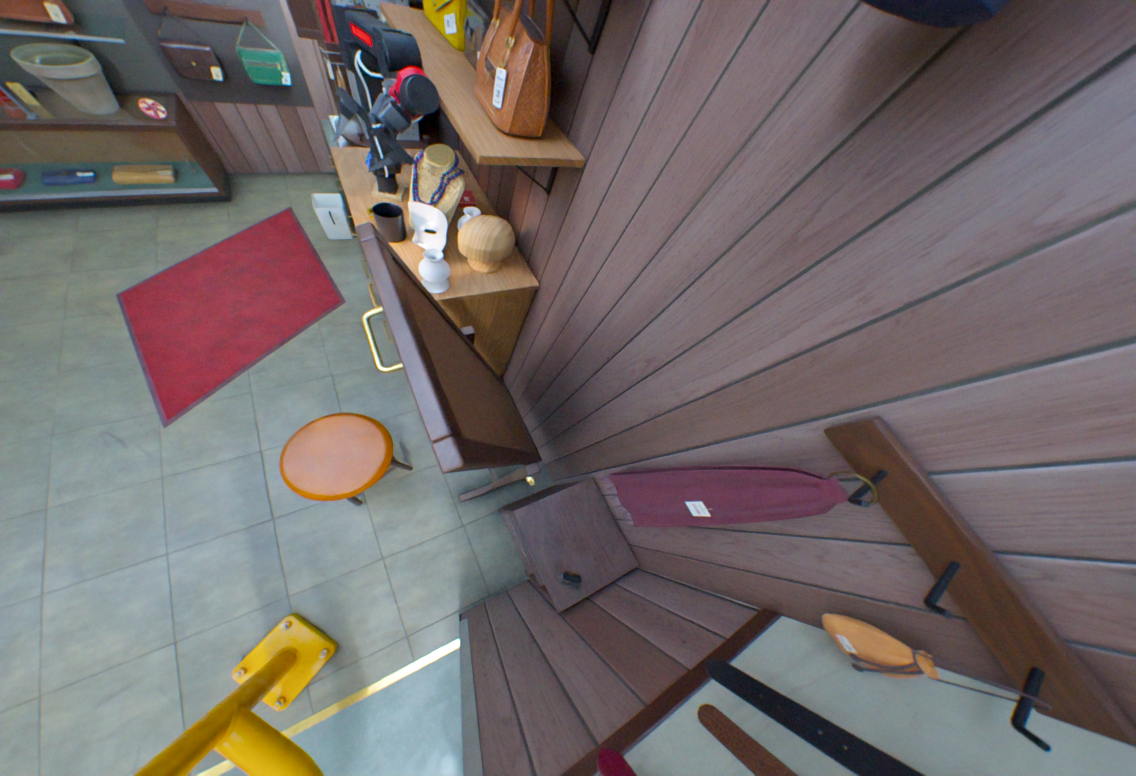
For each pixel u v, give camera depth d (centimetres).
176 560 107.9
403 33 54.7
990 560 29.2
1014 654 29.3
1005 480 27.9
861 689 38.2
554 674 65.3
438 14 73.8
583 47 54.2
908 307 30.4
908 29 24.3
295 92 170.9
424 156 82.0
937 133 25.1
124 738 86.3
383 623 115.1
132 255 154.8
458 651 116.8
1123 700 25.0
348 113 56.6
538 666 69.9
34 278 137.6
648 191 53.1
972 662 33.8
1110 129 18.8
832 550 44.7
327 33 93.4
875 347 33.6
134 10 124.6
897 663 34.4
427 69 65.2
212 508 117.6
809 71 30.6
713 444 58.9
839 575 44.8
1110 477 22.9
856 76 27.9
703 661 52.5
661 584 86.0
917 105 25.5
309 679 100.8
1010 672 29.9
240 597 108.0
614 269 67.1
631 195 56.5
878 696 36.6
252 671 98.2
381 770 97.0
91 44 128.1
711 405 56.3
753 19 32.9
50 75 115.6
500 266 98.8
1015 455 27.0
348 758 96.4
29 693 85.2
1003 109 22.0
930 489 31.8
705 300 50.5
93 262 148.1
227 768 88.8
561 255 83.5
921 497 32.6
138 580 102.9
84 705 87.1
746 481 46.1
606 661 63.3
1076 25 18.5
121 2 121.4
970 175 24.4
